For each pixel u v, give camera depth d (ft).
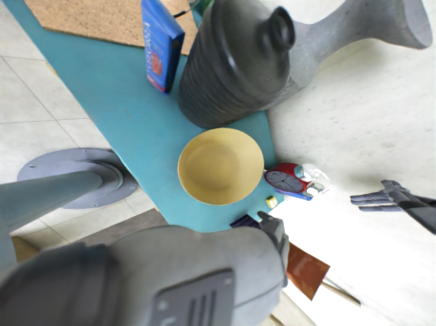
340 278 1.554
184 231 0.219
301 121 1.006
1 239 0.612
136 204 2.978
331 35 0.436
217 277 0.179
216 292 0.172
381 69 0.605
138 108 0.597
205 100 0.425
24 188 1.016
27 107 1.961
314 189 0.878
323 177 1.091
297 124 1.041
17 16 0.392
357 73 0.668
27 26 0.404
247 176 0.911
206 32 0.272
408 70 0.554
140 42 0.558
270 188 1.328
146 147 0.636
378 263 1.087
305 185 0.876
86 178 1.817
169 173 0.717
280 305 3.481
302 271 0.588
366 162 0.818
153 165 0.665
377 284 1.195
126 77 0.558
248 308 0.191
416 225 0.781
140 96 0.595
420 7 0.404
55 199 1.175
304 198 1.120
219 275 0.182
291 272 0.586
